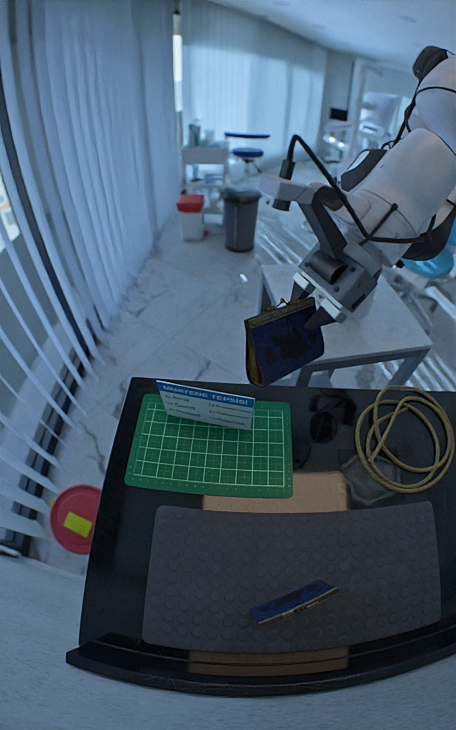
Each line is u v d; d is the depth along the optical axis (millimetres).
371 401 546
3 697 71
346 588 330
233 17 1859
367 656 240
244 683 197
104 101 1130
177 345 1803
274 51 2642
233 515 412
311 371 676
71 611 432
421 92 255
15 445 1336
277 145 4193
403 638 259
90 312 1539
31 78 550
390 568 342
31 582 565
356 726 95
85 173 1215
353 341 684
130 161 1614
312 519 406
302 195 218
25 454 1310
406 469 450
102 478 1264
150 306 2031
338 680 187
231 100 2857
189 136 2103
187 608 316
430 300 2029
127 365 1699
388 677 181
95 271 1612
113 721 100
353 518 403
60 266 1140
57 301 1150
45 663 169
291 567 358
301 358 342
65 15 500
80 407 1394
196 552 373
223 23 1845
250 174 4058
